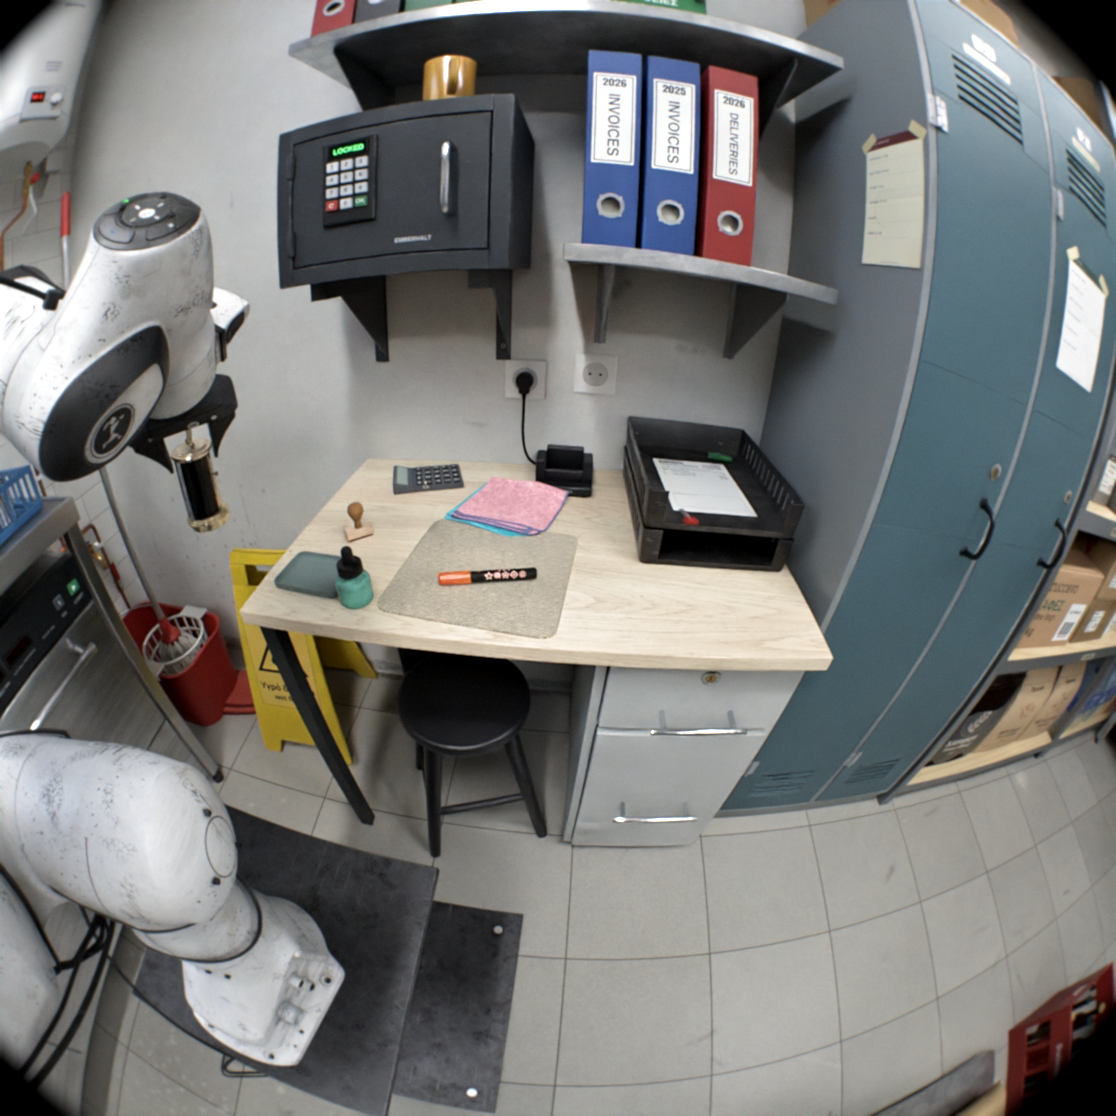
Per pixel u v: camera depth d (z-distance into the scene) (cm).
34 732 16.0
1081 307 28.4
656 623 62.9
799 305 72.1
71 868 10.9
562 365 92.1
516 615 63.0
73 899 11.1
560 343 89.5
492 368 93.4
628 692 65.8
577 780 83.5
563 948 80.1
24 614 47.2
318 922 38.4
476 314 87.2
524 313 86.6
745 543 79.7
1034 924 46.6
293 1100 36.9
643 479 72.4
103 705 66.8
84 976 31.2
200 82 48.6
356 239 54.2
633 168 47.9
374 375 95.4
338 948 36.2
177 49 38.8
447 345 91.2
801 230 65.7
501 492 90.3
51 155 39.6
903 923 69.5
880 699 76.0
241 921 24.9
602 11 32.3
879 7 16.3
